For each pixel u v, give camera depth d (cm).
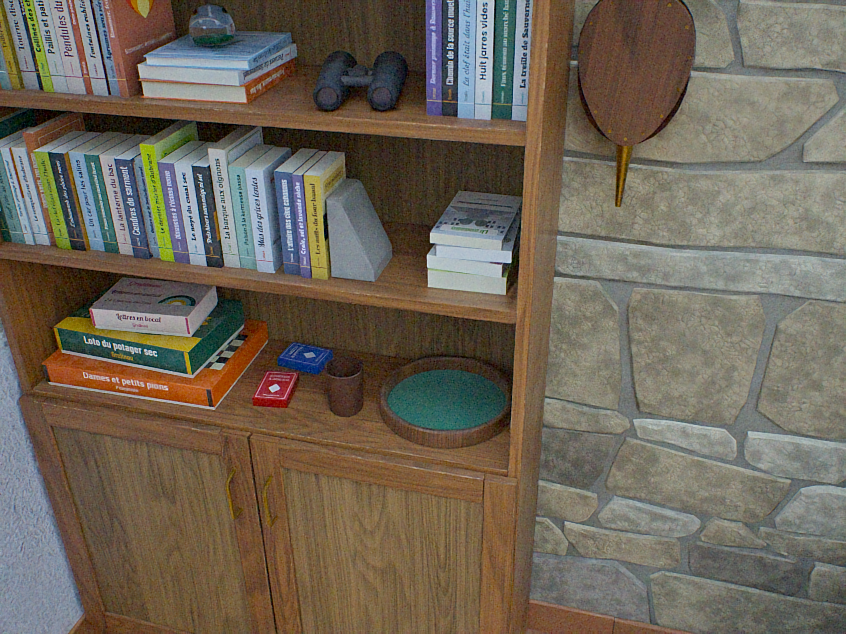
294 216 132.2
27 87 133.6
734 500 169.5
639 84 128.4
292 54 137.4
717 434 163.4
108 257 144.2
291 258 136.3
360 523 154.0
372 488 148.8
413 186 151.4
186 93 126.6
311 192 128.9
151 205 138.0
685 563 182.4
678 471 170.1
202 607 179.9
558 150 133.1
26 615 176.1
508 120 116.3
